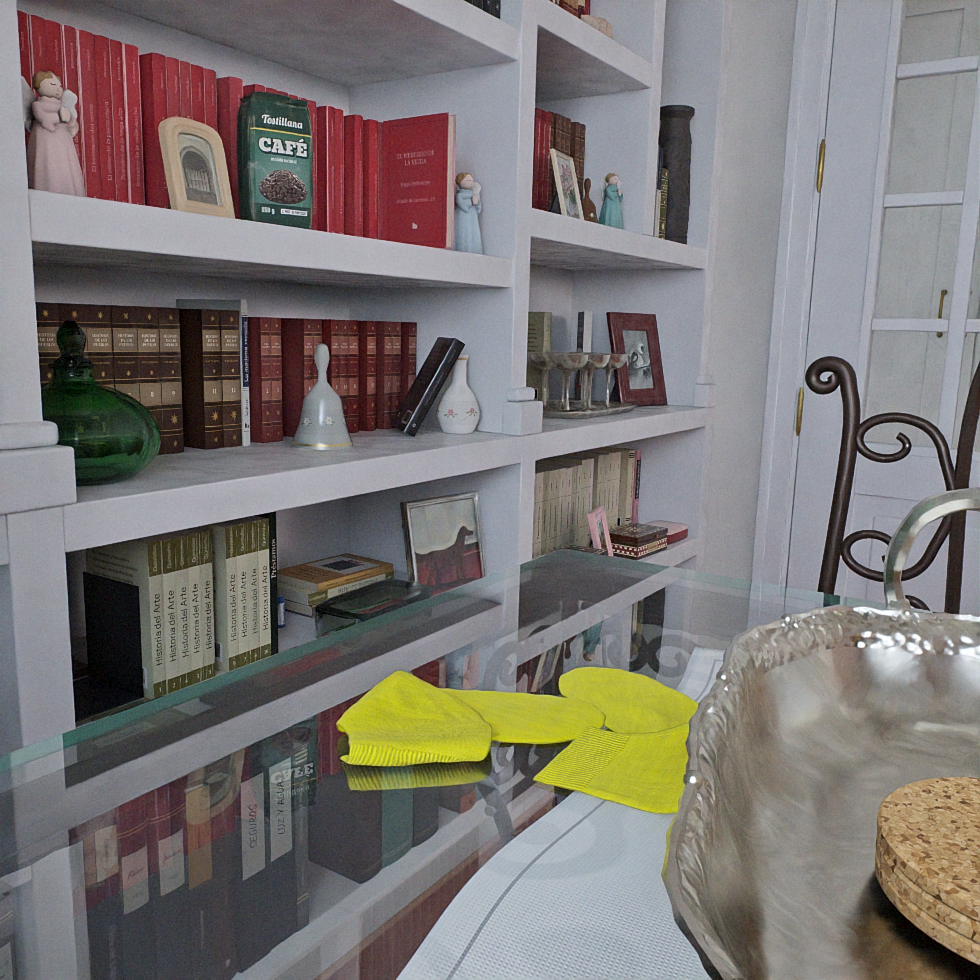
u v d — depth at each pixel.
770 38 2.097
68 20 1.205
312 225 1.283
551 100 1.969
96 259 1.073
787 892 0.286
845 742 0.393
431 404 1.474
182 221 0.971
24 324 0.837
